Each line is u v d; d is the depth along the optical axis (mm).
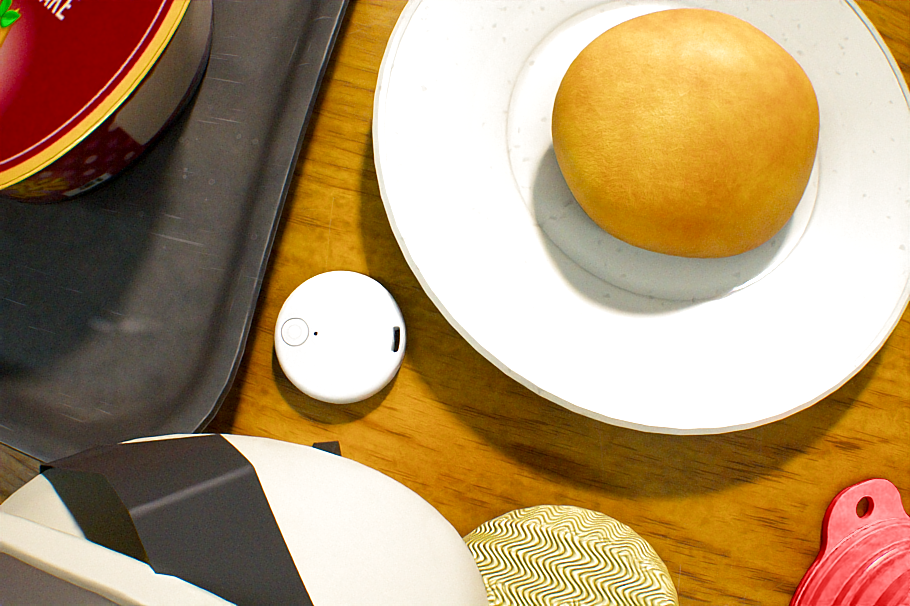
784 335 212
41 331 224
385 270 230
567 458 218
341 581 62
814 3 232
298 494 74
